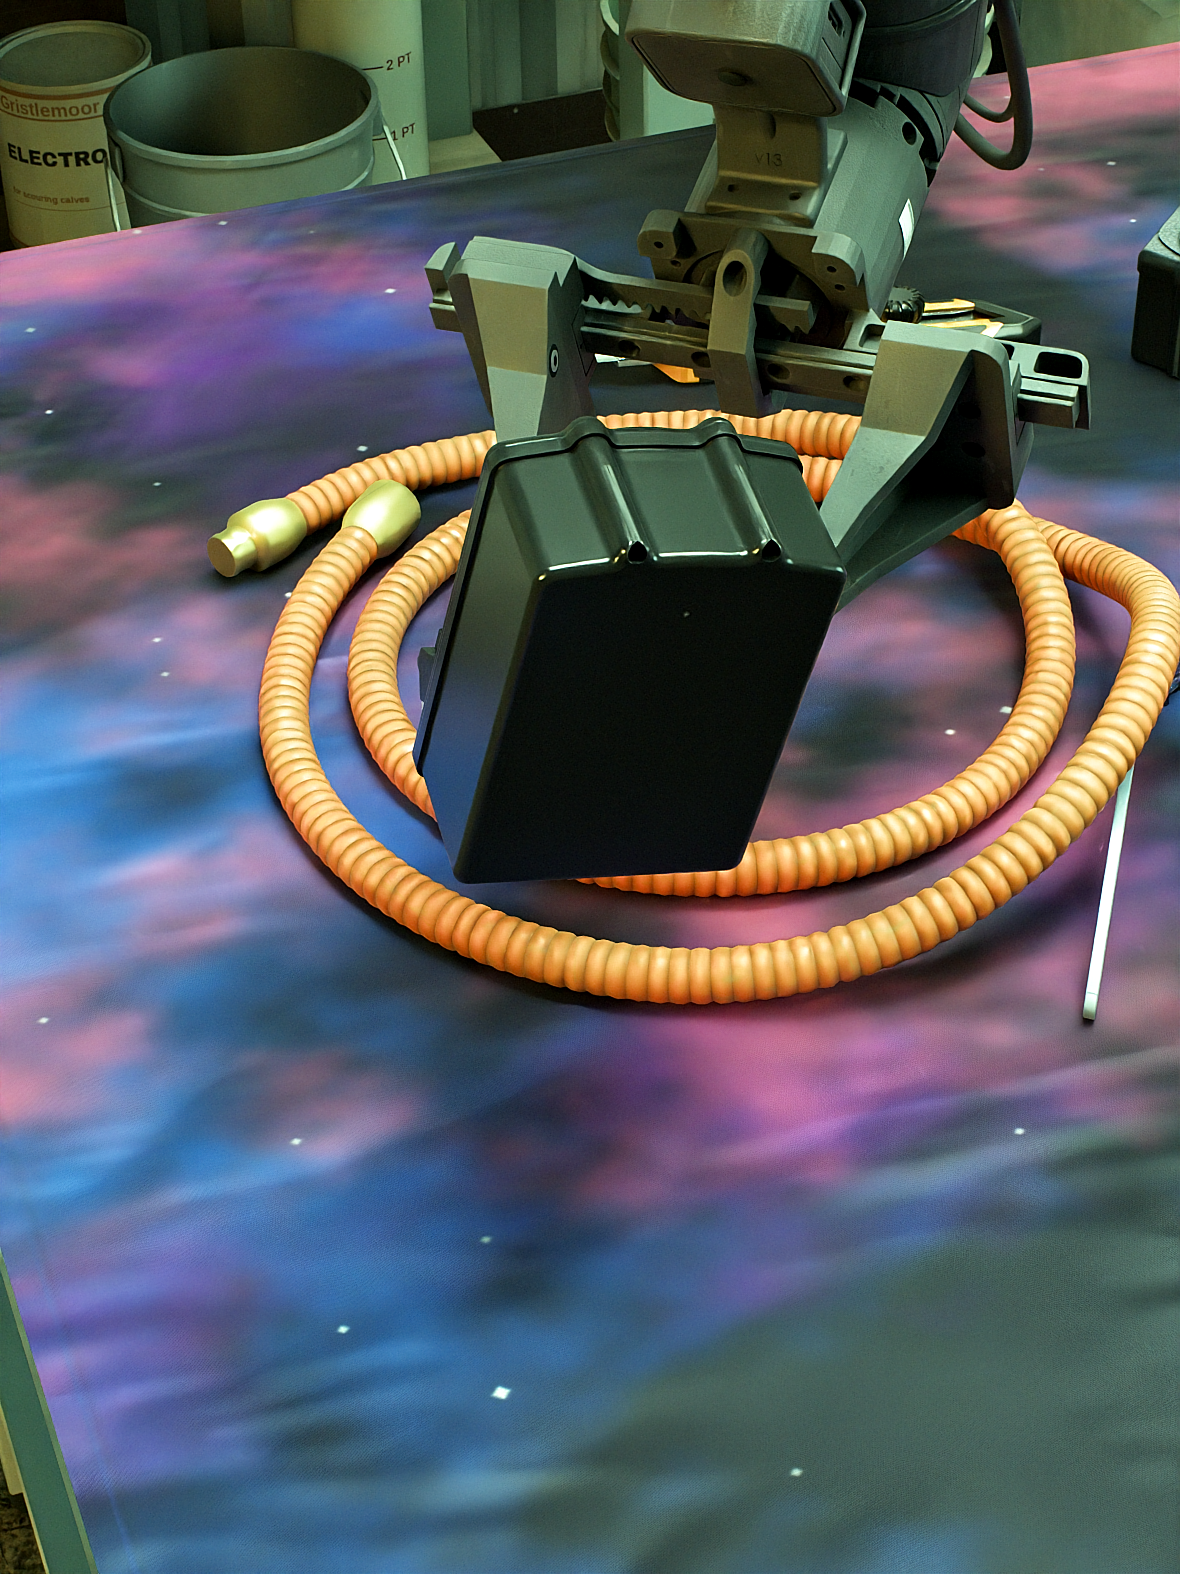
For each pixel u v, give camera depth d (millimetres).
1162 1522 651
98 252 1163
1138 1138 749
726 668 642
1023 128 960
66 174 2224
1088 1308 703
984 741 889
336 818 838
